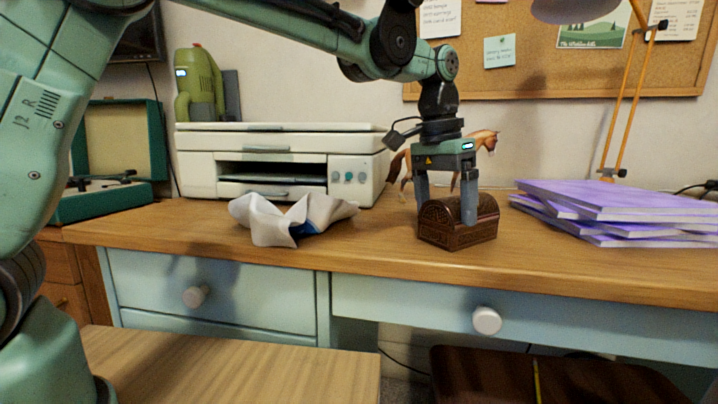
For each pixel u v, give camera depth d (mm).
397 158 614
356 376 347
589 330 336
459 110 831
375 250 362
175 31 957
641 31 634
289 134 547
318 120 925
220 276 432
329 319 410
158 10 952
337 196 557
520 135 813
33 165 147
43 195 150
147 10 189
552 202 467
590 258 343
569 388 499
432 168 359
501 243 388
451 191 602
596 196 427
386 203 610
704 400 84
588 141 782
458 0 757
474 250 364
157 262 452
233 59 937
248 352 384
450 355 572
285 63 905
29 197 147
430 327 378
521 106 796
